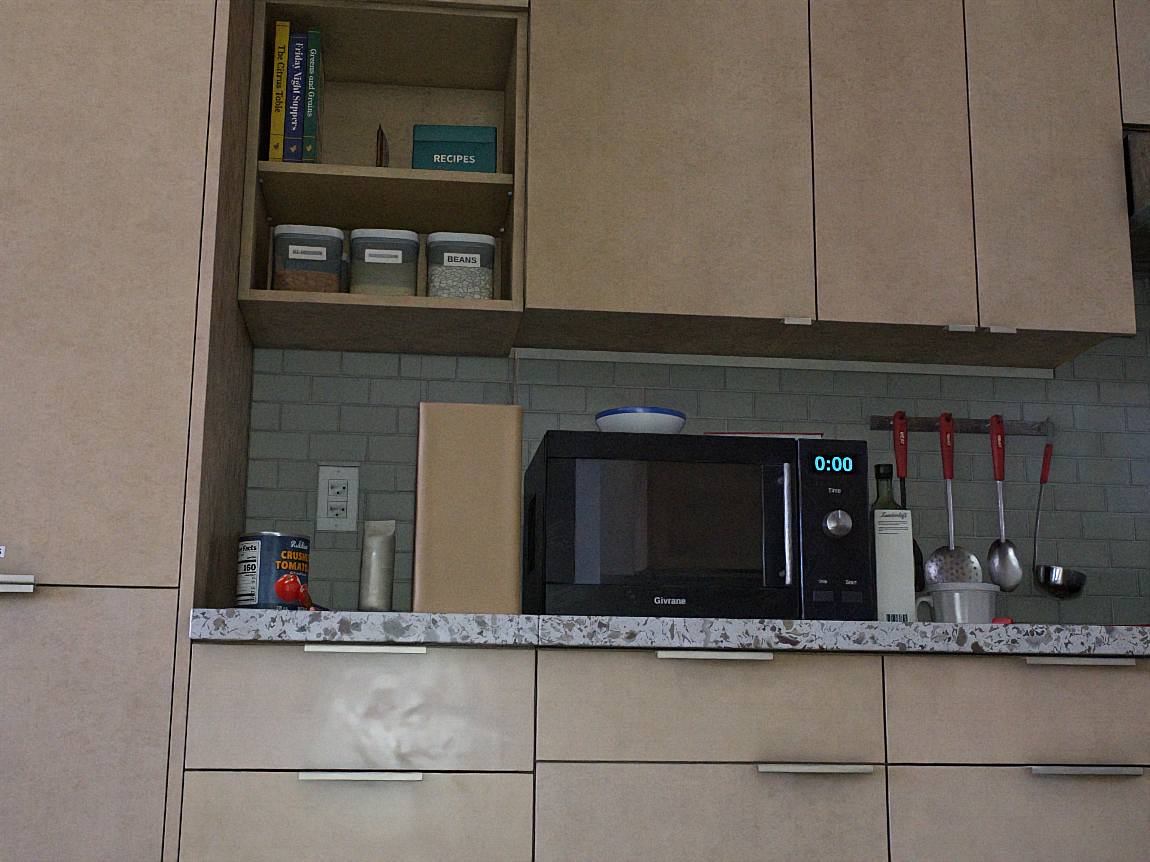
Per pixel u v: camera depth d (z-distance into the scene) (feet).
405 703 6.549
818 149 8.323
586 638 6.602
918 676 6.840
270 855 6.354
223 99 7.012
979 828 6.732
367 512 8.670
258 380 8.751
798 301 8.126
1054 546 9.129
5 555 6.474
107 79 6.963
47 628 6.433
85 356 6.690
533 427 8.891
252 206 7.943
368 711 6.523
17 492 6.534
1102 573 9.130
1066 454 9.259
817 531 7.435
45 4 7.002
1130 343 9.463
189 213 6.880
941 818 6.720
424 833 6.447
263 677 6.499
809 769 6.622
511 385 8.927
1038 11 8.667
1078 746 6.863
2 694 6.357
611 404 8.977
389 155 9.119
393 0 8.230
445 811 6.476
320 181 8.202
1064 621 9.039
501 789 6.523
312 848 6.380
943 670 6.860
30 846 6.248
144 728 6.397
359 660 6.563
